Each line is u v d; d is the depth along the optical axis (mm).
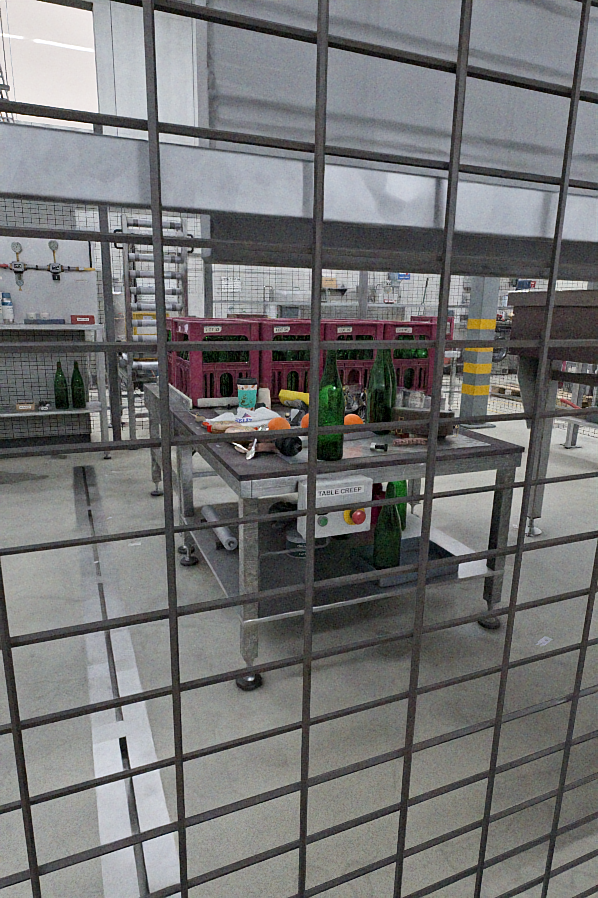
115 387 4210
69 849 1125
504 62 228
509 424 5443
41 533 2667
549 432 2651
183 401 2394
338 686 1624
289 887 1059
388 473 1616
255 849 1132
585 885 1072
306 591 207
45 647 1784
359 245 222
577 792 1280
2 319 3817
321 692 1598
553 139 245
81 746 1387
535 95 237
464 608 2062
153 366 4164
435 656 1773
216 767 1331
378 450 1703
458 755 1380
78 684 1613
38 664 1699
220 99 191
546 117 241
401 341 200
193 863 1101
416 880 1076
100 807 1220
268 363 2431
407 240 230
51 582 2200
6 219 3769
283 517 198
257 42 191
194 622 1940
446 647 1822
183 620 1951
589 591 270
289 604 1650
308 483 197
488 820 278
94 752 1369
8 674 170
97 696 1565
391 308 5485
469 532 2771
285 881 1070
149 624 1923
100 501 3114
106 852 202
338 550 2025
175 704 195
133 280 7644
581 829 1188
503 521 1847
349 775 1315
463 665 1731
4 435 4070
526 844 304
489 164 236
